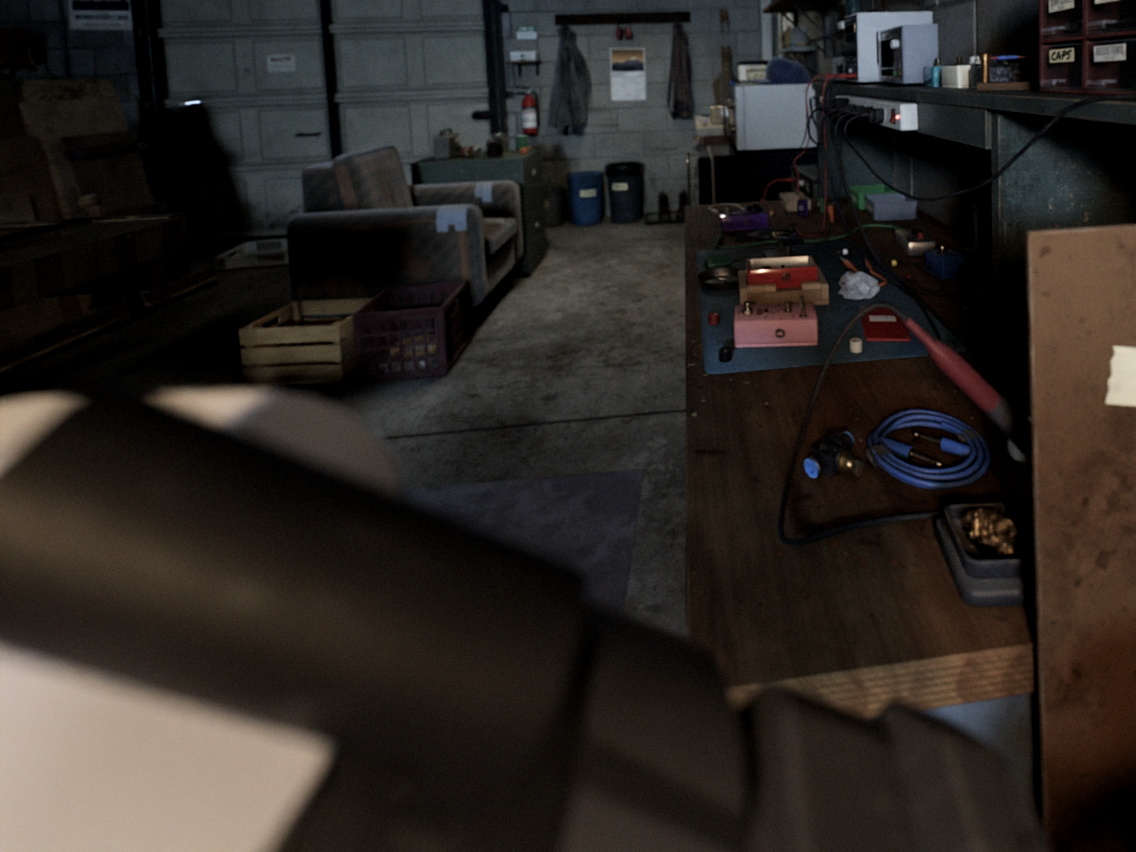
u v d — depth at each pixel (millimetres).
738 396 756
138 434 98
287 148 4800
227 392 154
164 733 100
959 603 454
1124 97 562
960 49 1459
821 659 414
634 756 128
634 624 160
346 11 4789
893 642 425
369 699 98
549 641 112
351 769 111
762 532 531
